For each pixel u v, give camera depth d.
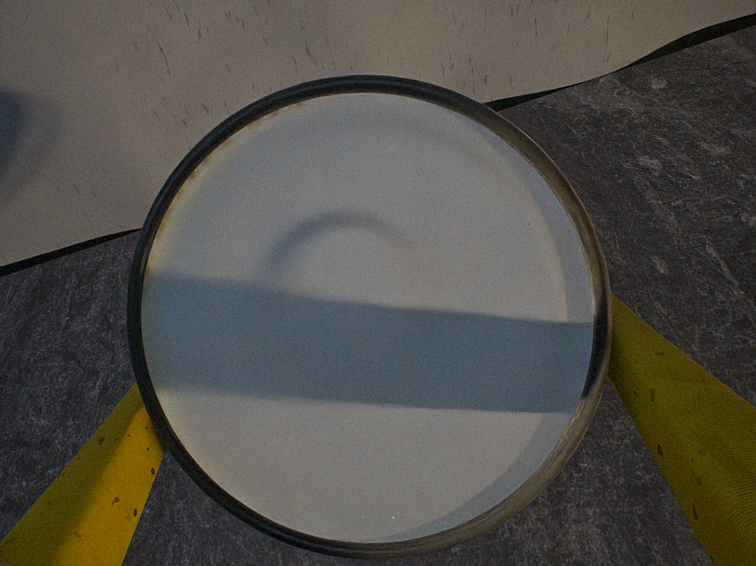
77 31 0.330
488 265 0.100
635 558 0.268
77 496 0.091
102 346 0.382
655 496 0.282
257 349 0.105
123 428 0.104
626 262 0.359
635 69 0.459
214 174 0.104
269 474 0.108
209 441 0.109
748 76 0.436
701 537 0.077
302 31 0.374
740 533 0.066
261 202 0.103
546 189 0.098
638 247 0.364
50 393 0.367
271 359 0.105
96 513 0.090
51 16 0.320
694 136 0.410
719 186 0.382
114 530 0.094
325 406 0.105
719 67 0.446
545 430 0.102
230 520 0.305
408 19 0.392
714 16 0.470
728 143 0.402
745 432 0.076
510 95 0.461
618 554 0.270
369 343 0.102
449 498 0.104
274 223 0.103
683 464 0.079
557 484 0.291
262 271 0.104
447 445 0.103
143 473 0.105
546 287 0.099
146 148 0.392
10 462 0.343
